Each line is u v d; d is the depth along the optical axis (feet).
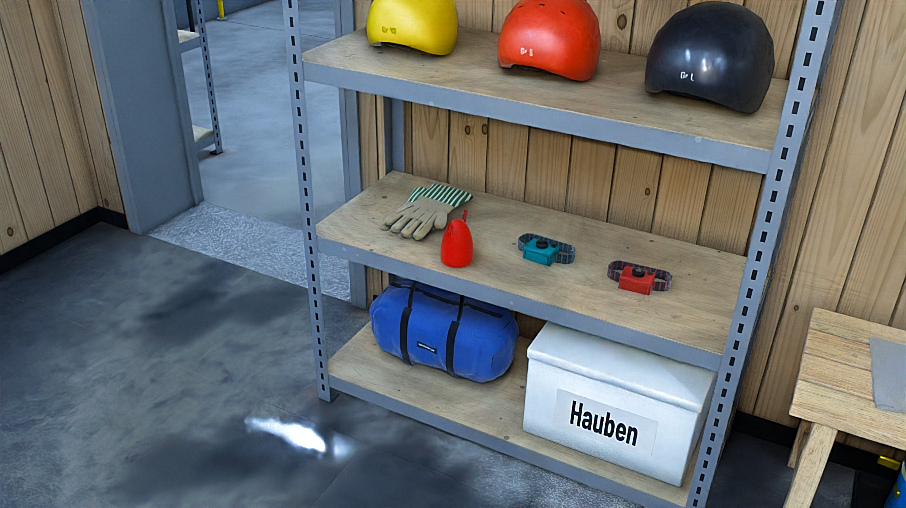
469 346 6.258
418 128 6.789
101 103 8.635
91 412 6.698
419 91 4.969
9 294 8.206
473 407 6.365
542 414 5.964
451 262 5.593
